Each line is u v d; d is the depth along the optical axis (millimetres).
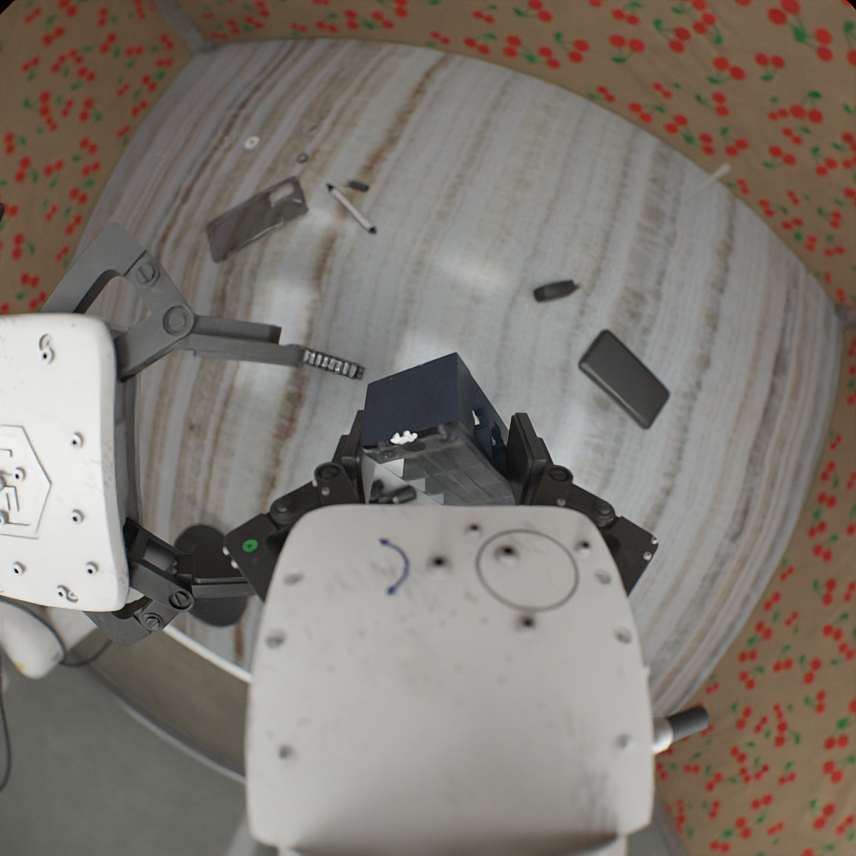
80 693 1336
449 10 266
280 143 397
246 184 406
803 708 239
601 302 420
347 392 442
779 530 453
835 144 134
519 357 432
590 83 333
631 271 412
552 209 405
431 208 410
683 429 437
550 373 433
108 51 174
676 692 501
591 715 51
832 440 407
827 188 207
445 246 417
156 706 1646
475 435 160
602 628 69
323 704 54
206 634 501
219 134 391
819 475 425
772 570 463
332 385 442
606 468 446
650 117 340
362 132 394
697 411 433
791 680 299
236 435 453
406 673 61
